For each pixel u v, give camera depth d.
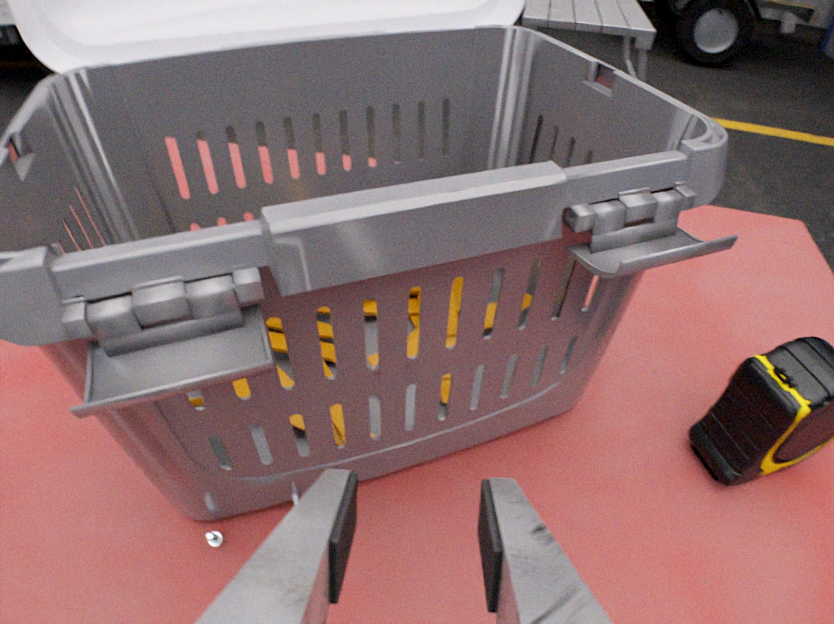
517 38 0.321
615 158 0.268
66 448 0.295
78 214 0.245
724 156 0.199
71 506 0.268
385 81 0.319
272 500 0.261
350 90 0.315
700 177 0.195
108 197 0.289
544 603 0.093
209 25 0.302
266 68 0.290
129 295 0.153
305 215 0.146
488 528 0.123
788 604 0.236
